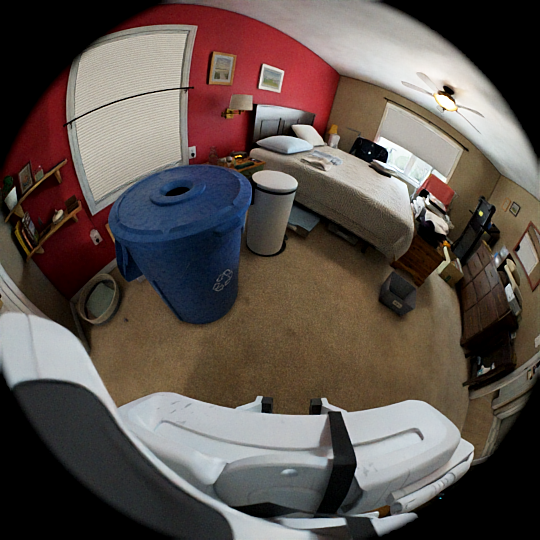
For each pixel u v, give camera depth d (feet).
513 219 2.615
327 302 4.809
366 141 8.265
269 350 3.799
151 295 4.095
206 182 2.501
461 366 3.563
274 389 3.257
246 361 3.567
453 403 2.653
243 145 6.242
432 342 4.260
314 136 7.757
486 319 3.164
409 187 9.802
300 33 2.395
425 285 5.940
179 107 3.194
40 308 1.321
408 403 0.252
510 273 2.248
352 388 3.371
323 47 3.336
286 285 4.970
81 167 1.973
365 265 5.989
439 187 7.232
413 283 5.870
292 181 4.100
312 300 4.785
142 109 2.409
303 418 0.286
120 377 2.619
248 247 5.577
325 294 4.967
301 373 3.544
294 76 5.062
